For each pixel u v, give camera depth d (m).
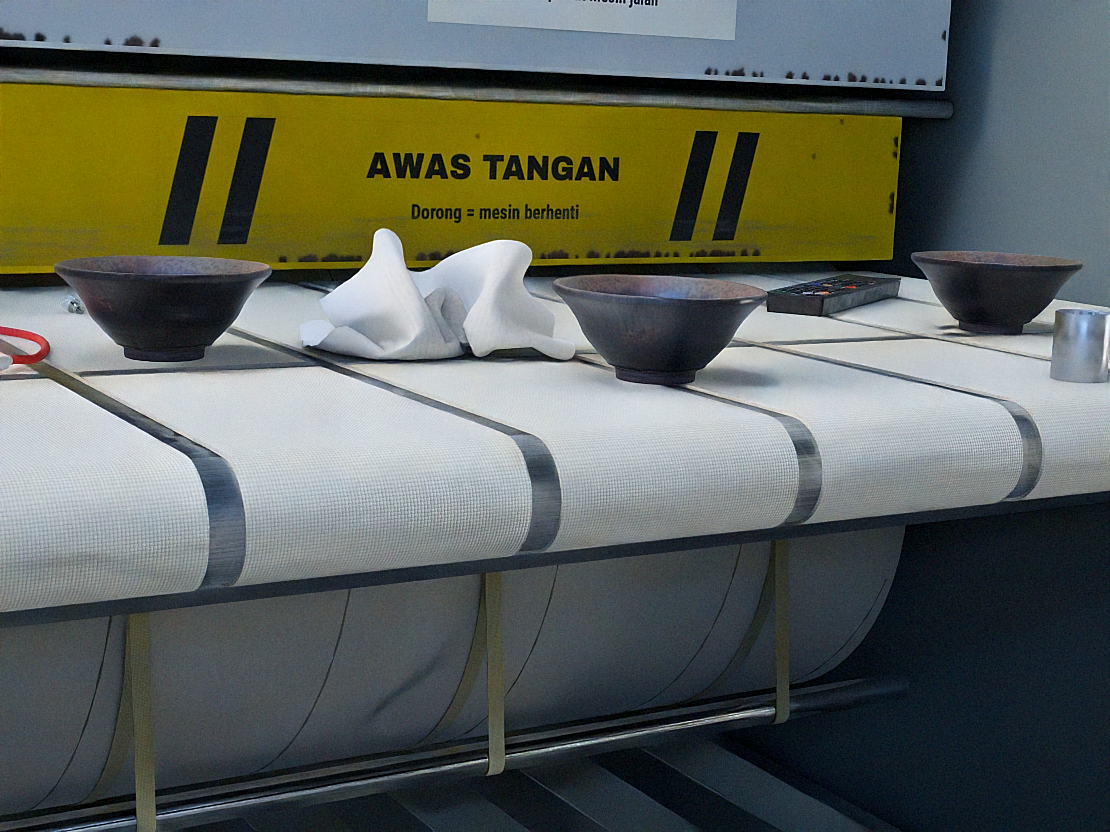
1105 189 1.617
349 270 1.586
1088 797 1.676
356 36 1.388
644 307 0.974
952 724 1.830
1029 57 1.687
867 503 0.946
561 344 1.093
